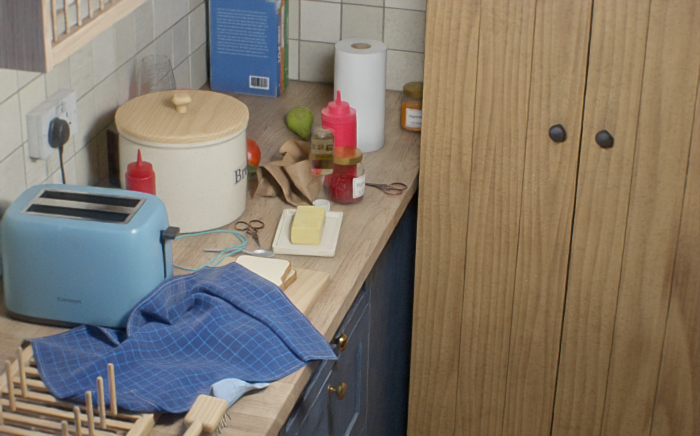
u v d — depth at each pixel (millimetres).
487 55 2781
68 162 2718
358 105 3006
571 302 2966
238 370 2230
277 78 3326
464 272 3003
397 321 3174
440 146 2891
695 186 2784
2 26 2022
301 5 3368
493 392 3110
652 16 2660
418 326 3087
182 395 2145
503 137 2847
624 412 3047
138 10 2950
